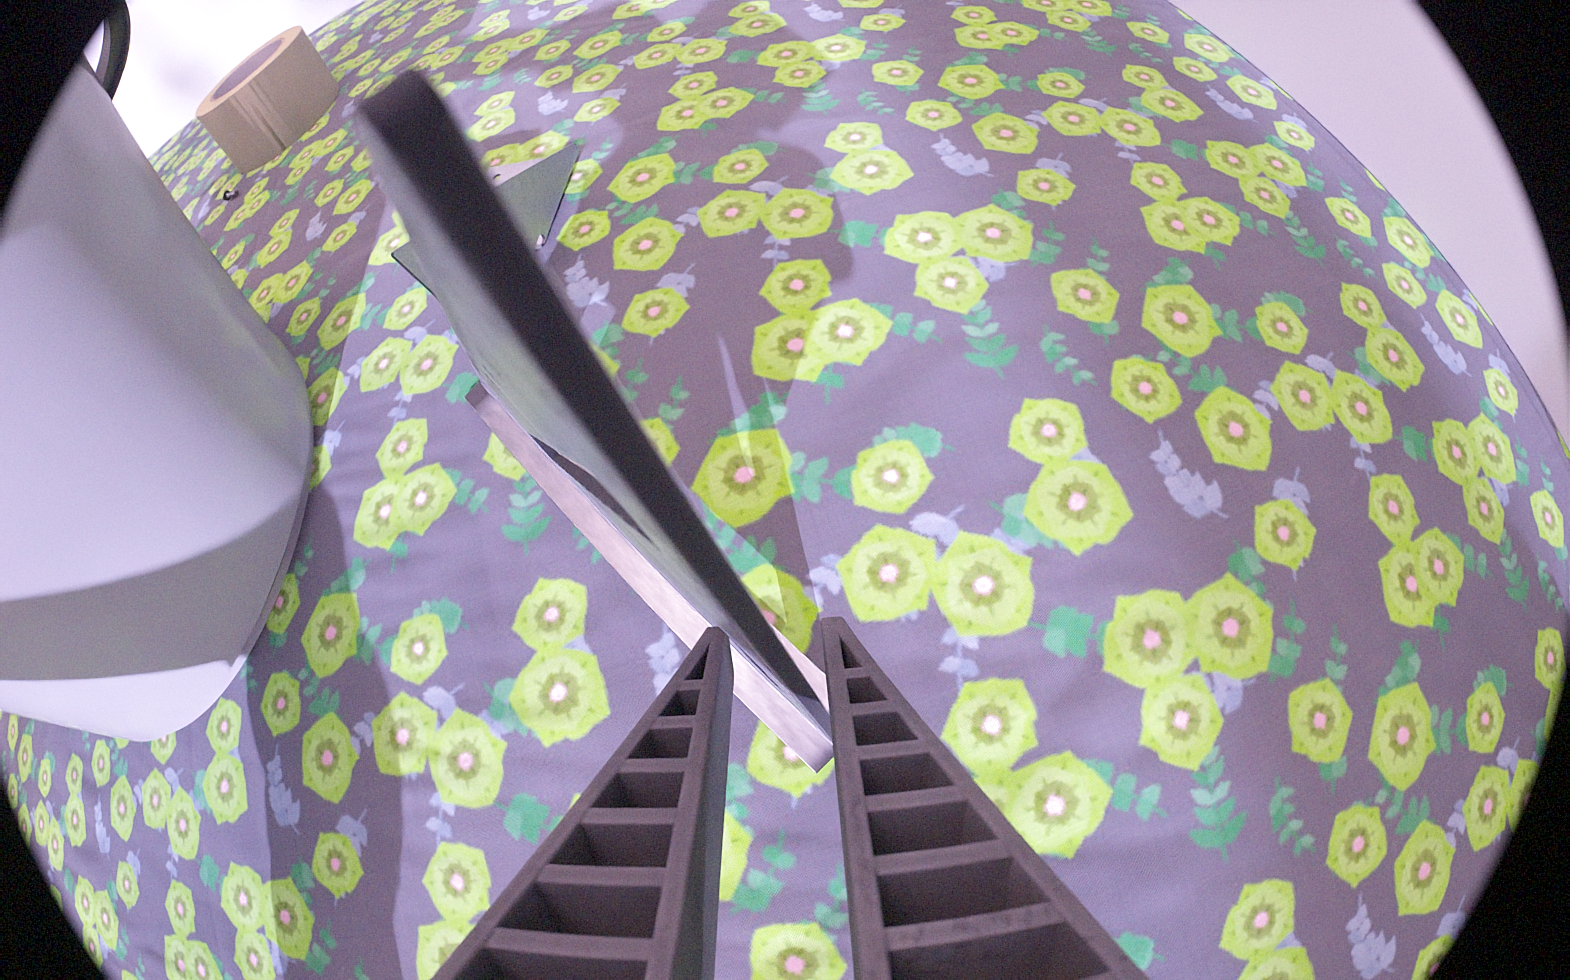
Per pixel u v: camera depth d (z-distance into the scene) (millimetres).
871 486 219
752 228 277
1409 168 212
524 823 192
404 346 288
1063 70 298
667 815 86
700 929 77
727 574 66
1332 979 123
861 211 271
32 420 119
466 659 218
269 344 252
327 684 223
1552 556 149
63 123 111
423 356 282
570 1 431
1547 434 168
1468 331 196
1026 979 64
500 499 242
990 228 256
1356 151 244
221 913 188
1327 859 141
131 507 163
